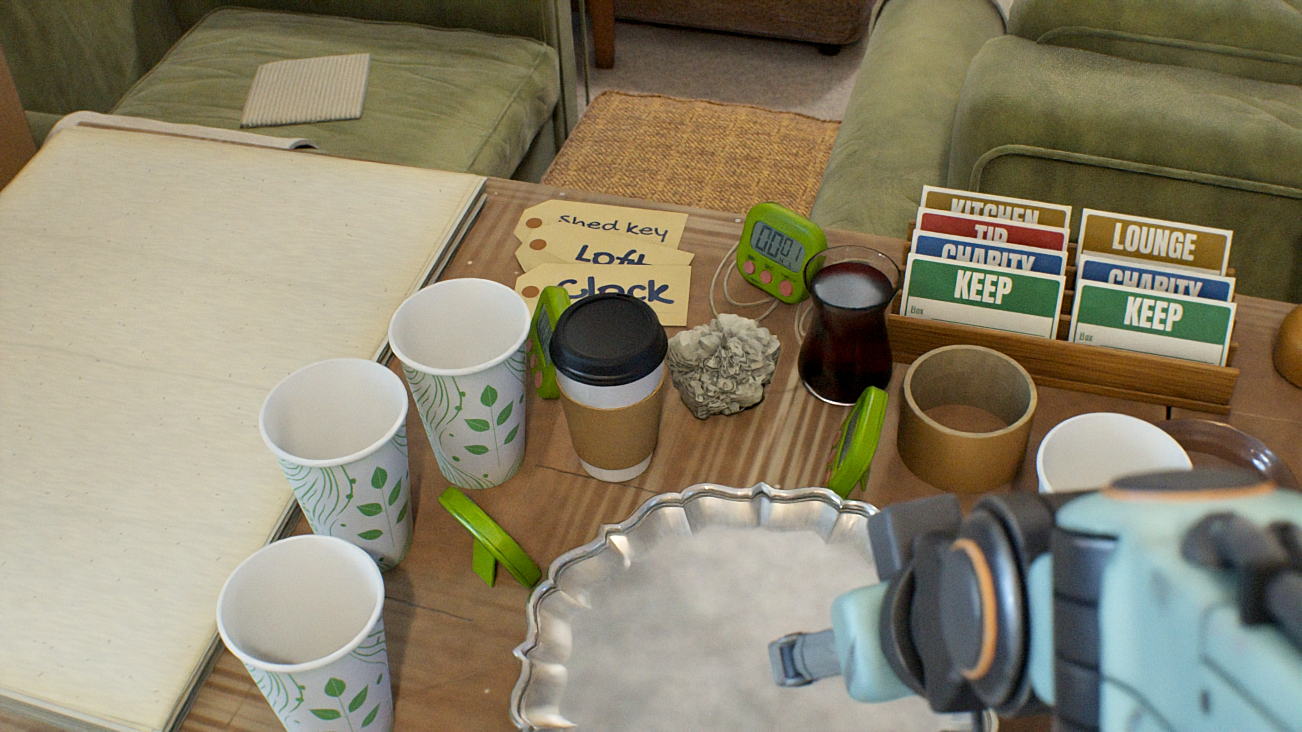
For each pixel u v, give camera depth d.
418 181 1.042
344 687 0.651
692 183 1.730
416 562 0.806
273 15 1.884
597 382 0.771
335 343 0.914
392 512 0.772
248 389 0.885
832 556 0.777
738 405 0.865
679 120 1.832
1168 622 0.208
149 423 0.865
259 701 0.738
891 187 1.251
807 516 0.796
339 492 0.738
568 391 0.793
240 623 0.670
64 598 0.765
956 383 0.869
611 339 0.783
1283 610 0.178
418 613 0.779
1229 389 0.848
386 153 1.613
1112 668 0.228
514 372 0.790
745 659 0.729
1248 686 0.179
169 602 0.761
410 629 0.771
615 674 0.726
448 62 1.768
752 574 0.770
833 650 0.436
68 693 0.718
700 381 0.855
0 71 1.136
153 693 0.717
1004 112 1.031
